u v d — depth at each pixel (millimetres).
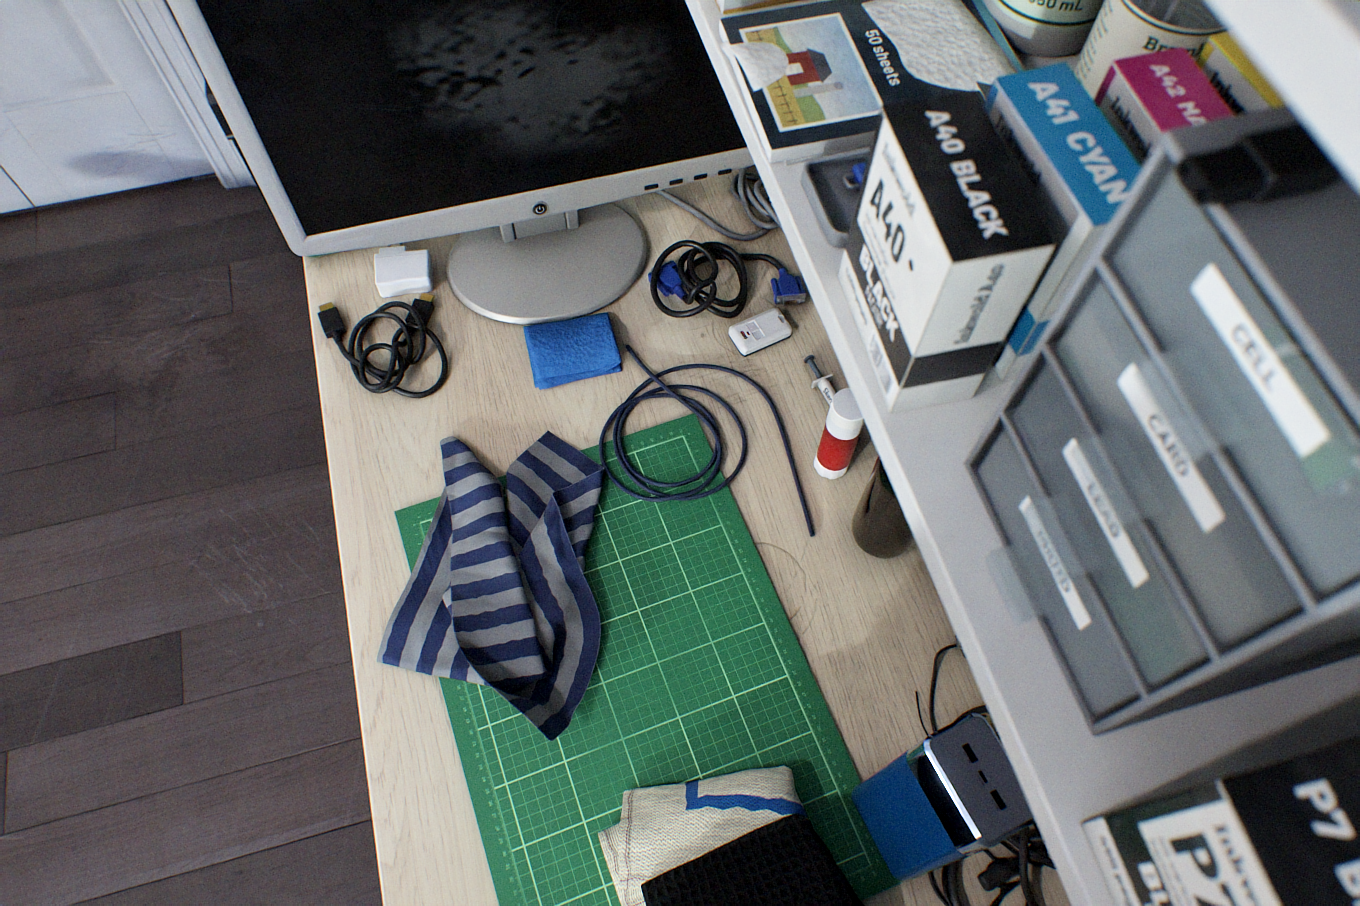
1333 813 275
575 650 824
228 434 1766
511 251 1013
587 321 980
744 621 839
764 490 903
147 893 1406
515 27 787
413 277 987
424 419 936
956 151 384
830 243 500
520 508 873
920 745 646
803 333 987
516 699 772
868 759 788
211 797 1470
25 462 1736
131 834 1444
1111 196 373
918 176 377
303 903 1402
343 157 844
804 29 566
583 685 802
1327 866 268
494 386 954
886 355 446
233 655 1573
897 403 449
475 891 740
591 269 1005
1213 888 293
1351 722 391
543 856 749
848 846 754
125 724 1520
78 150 1913
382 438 925
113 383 1816
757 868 696
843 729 799
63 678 1553
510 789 772
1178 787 378
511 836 755
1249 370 257
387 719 800
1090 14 546
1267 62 190
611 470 908
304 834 1446
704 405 945
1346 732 389
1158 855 320
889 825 717
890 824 715
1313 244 246
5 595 1618
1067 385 344
